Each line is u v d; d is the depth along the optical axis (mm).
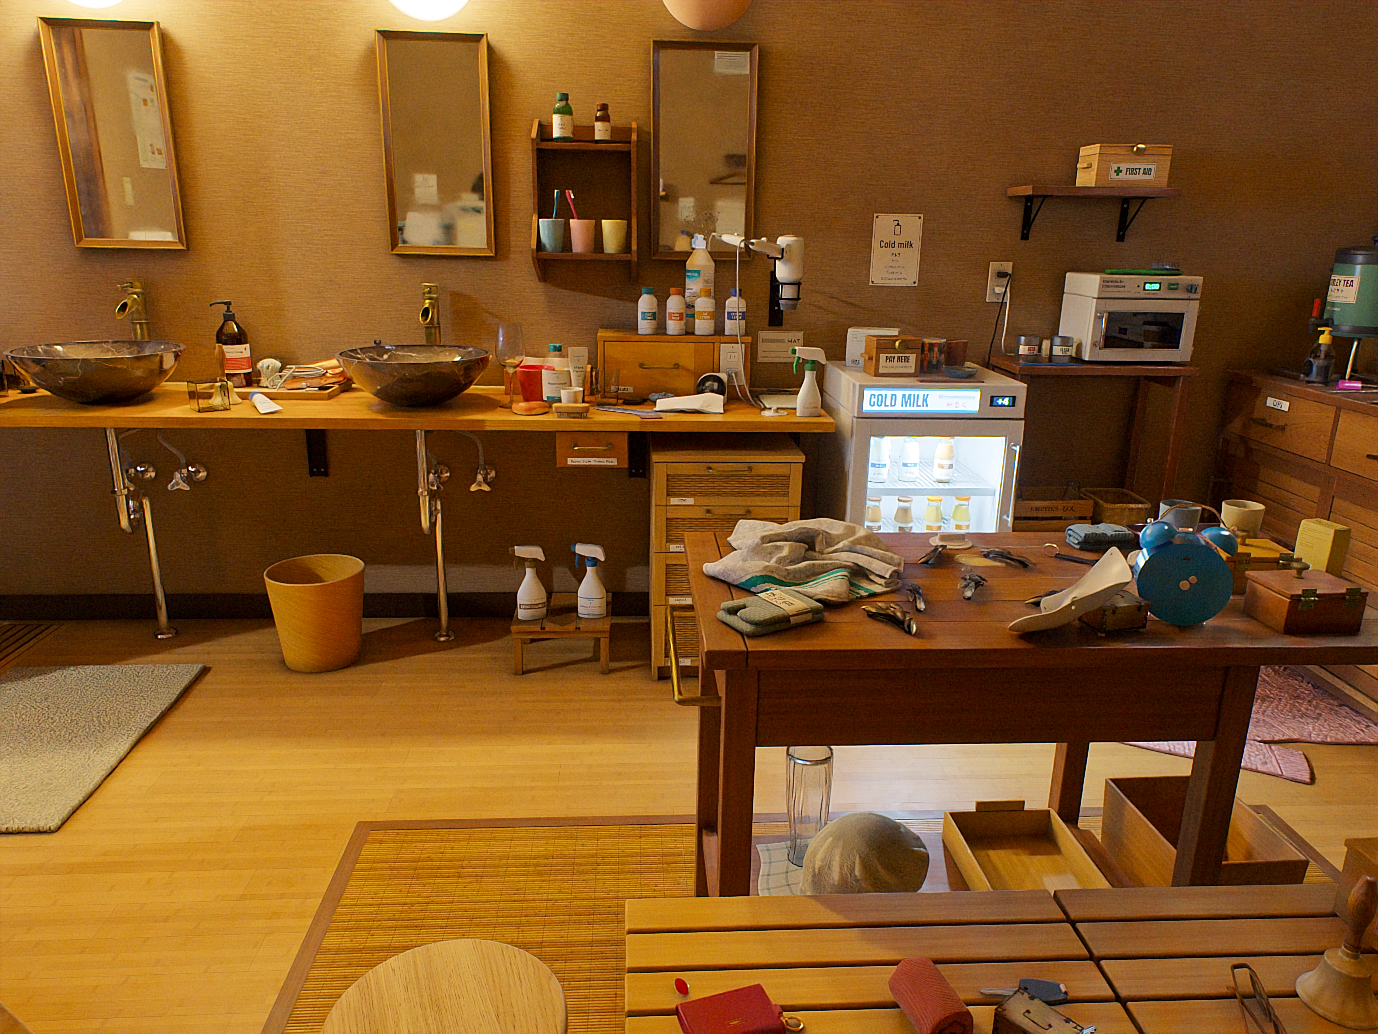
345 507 3124
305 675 2809
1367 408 2546
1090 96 2912
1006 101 2901
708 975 1118
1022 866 1688
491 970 1122
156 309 2919
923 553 1642
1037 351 2899
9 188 2802
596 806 2201
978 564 1591
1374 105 2971
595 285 2977
